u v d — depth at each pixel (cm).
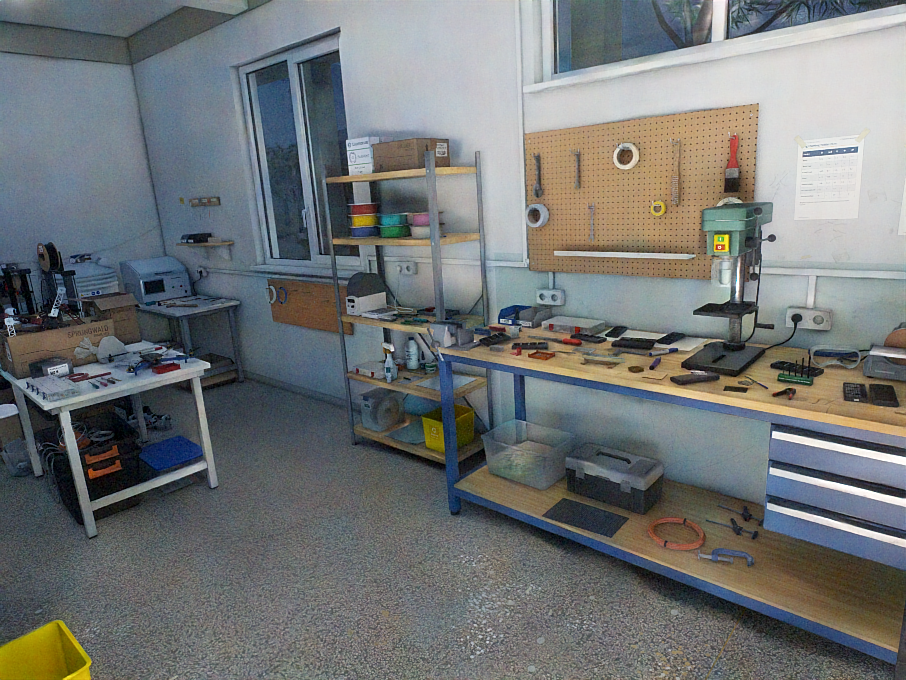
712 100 243.4
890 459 167.4
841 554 225.3
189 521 313.2
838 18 216.5
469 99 323.0
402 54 347.3
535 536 280.5
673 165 257.3
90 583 266.3
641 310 284.4
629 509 262.4
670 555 231.1
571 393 321.8
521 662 207.1
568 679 198.8
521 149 306.6
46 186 536.2
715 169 246.5
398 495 326.4
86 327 344.1
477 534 285.1
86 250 565.9
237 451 397.5
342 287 428.6
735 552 227.9
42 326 340.3
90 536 302.0
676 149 252.9
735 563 224.0
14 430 400.2
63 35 530.1
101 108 561.5
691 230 258.4
